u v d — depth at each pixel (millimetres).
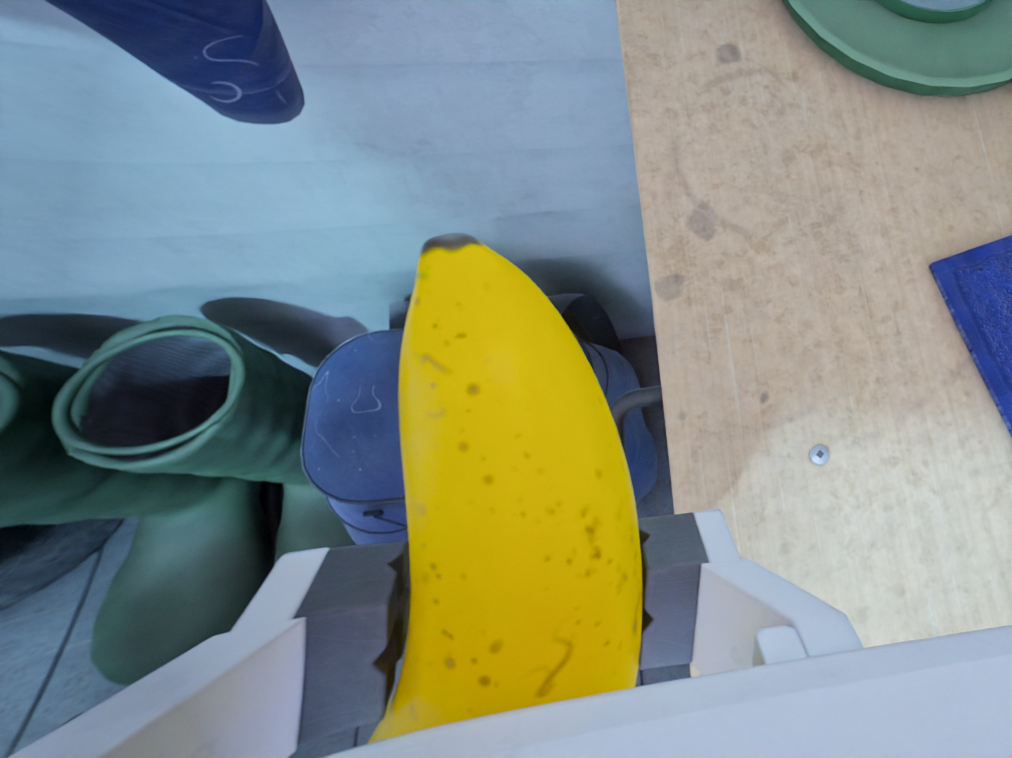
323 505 932
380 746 70
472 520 94
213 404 831
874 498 248
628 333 1143
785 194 282
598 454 101
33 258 687
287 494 941
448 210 695
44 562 930
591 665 99
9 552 894
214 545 913
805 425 253
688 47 297
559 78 554
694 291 262
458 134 589
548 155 649
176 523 905
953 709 80
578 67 548
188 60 352
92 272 712
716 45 299
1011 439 264
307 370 1043
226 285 761
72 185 597
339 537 929
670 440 244
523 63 535
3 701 932
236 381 717
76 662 943
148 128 538
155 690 85
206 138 551
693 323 258
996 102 314
